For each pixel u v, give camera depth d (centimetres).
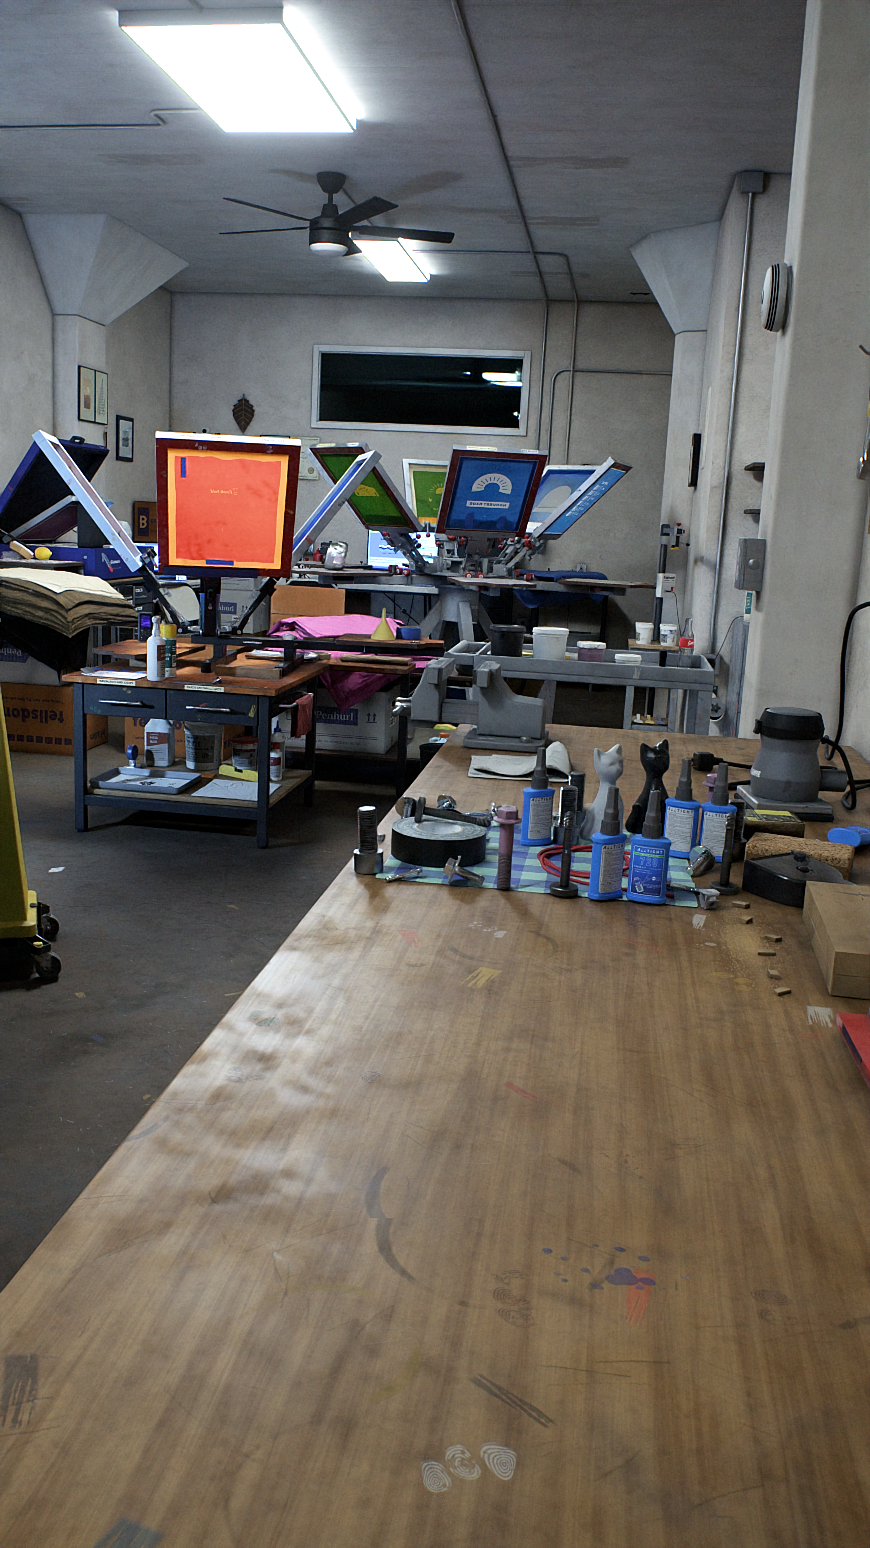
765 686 237.2
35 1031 289.8
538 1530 43.0
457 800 156.6
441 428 961.2
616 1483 45.3
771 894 119.8
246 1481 44.6
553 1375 51.1
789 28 404.1
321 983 93.3
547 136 535.3
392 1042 83.4
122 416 894.9
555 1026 87.4
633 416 938.7
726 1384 51.0
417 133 540.4
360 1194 64.4
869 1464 46.7
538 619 973.4
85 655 613.6
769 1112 75.8
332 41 437.5
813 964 102.6
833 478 220.6
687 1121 74.1
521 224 698.2
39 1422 46.9
